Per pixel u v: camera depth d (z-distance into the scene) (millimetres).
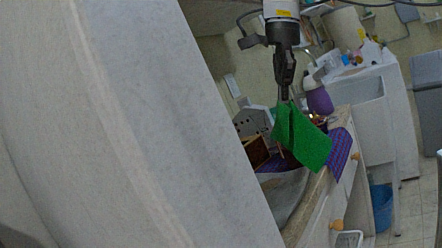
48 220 1078
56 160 442
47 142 441
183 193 242
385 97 967
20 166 1018
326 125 781
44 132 432
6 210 1164
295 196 504
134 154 222
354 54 2118
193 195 251
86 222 487
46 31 283
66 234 818
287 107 513
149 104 238
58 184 515
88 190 378
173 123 255
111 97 212
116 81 215
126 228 343
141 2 256
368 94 1478
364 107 1031
